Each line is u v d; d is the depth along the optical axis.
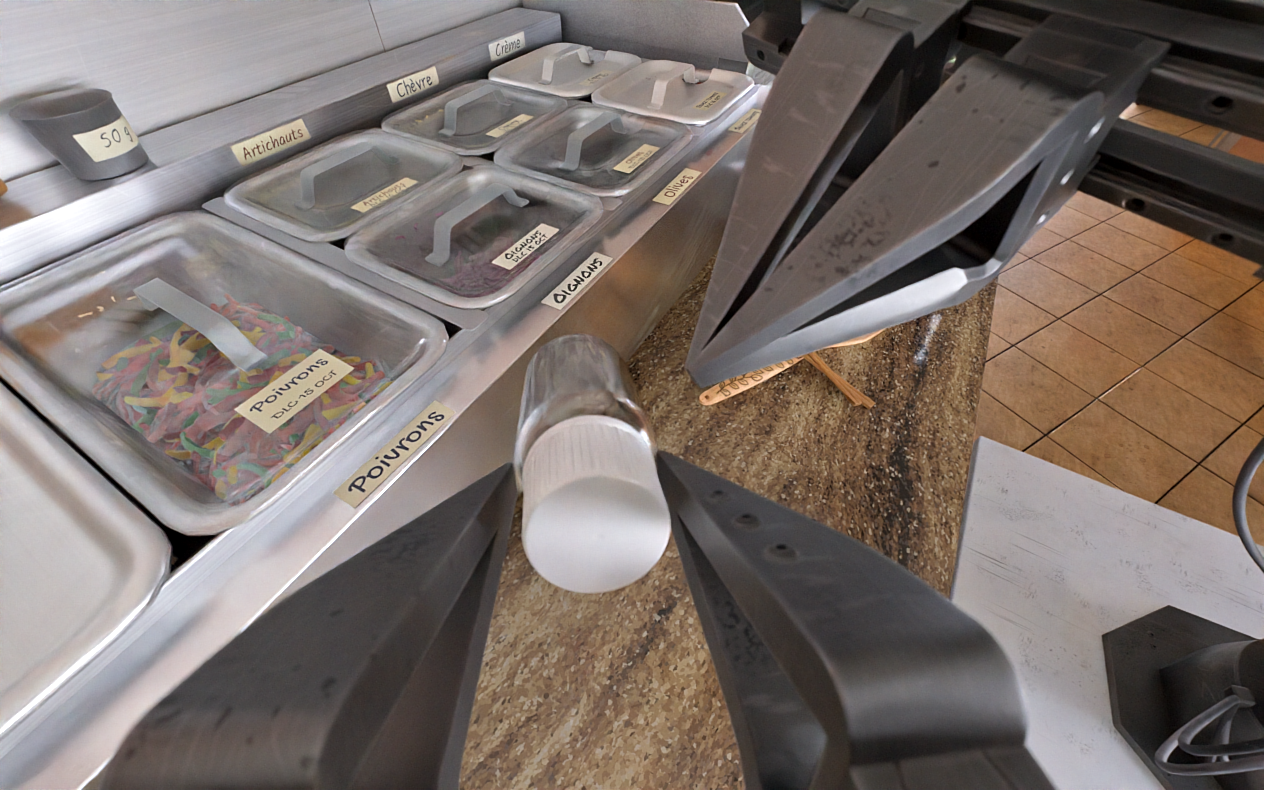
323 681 0.052
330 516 0.254
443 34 0.675
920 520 0.476
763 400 0.576
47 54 0.400
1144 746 0.428
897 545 0.460
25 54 0.391
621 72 0.636
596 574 0.096
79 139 0.378
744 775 0.083
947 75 0.120
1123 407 1.667
